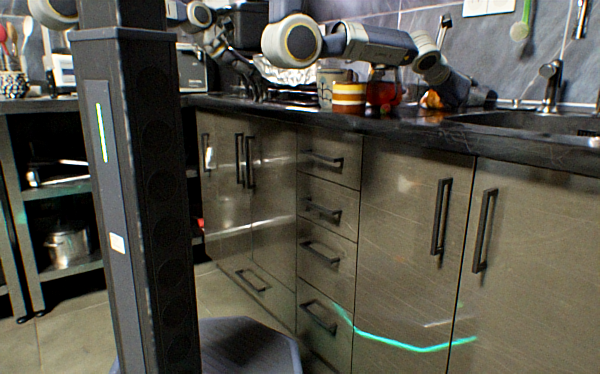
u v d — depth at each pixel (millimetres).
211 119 1674
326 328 1172
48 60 1487
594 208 598
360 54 781
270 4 715
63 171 1817
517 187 686
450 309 842
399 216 914
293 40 687
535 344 705
